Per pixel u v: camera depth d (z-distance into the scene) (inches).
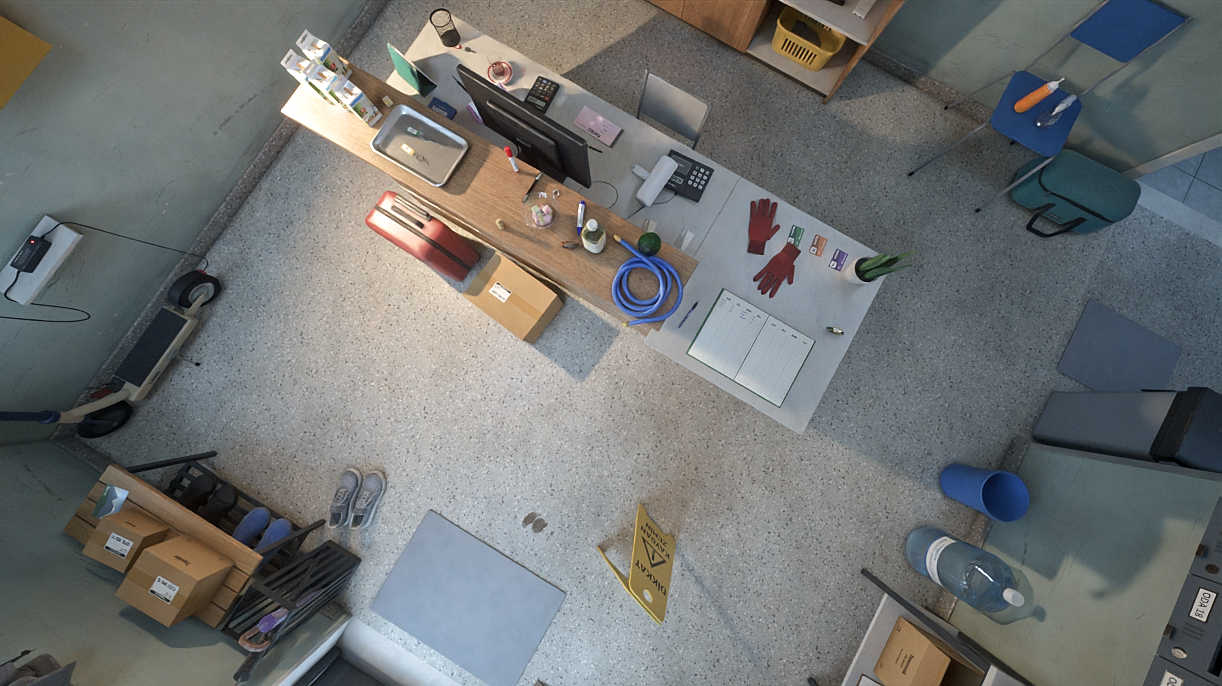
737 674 84.67
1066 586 69.01
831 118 97.99
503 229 53.55
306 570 84.15
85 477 81.29
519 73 66.48
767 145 97.07
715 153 96.70
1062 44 78.06
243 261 92.56
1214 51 68.77
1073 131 90.18
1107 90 80.71
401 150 54.40
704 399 90.56
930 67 93.75
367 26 98.29
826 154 97.01
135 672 58.13
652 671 84.53
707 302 62.86
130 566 65.74
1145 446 71.02
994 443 90.32
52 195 67.01
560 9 100.14
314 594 77.95
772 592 86.45
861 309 63.04
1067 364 92.15
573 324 91.97
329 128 54.72
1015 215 95.97
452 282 92.64
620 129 65.34
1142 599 60.38
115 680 56.24
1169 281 94.73
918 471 89.48
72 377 82.64
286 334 90.94
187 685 59.91
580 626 85.28
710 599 86.15
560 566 86.48
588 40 99.36
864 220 95.40
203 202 87.05
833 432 90.14
